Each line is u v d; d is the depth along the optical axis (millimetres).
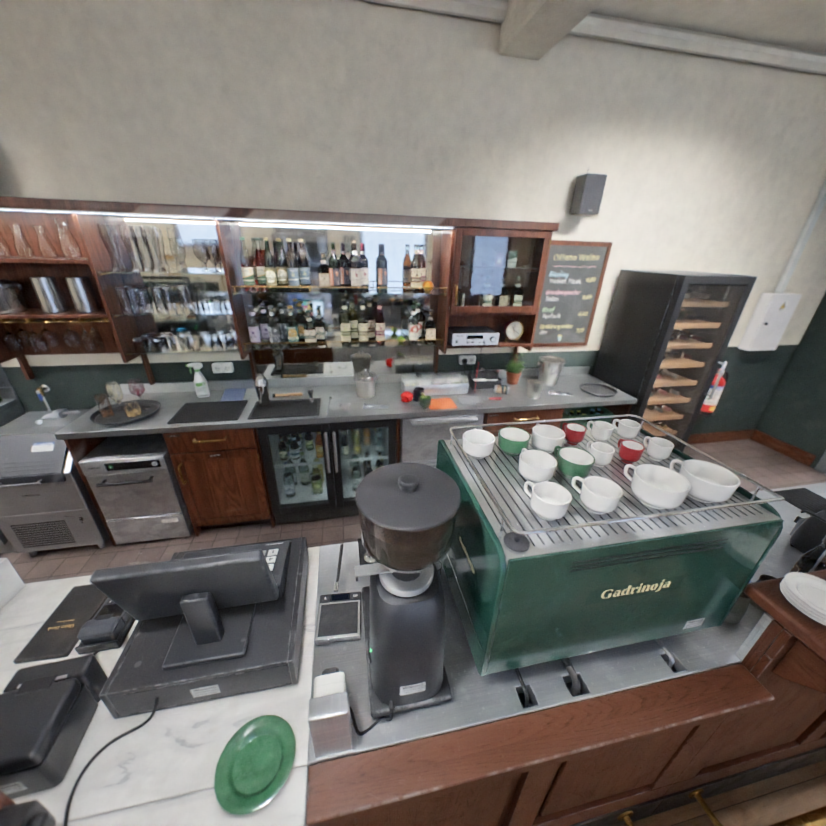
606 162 2499
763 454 3766
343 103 2079
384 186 2301
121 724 804
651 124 2449
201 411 2287
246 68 1935
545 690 889
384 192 2316
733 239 2949
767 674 929
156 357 2481
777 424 3814
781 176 2793
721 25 2151
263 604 968
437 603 750
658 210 2720
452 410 2425
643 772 1112
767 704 893
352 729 803
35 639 958
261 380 2286
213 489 2353
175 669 815
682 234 2843
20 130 1871
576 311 2941
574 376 3156
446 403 2521
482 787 905
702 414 3550
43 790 704
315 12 1893
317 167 2188
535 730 814
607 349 3019
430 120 2196
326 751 753
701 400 2811
